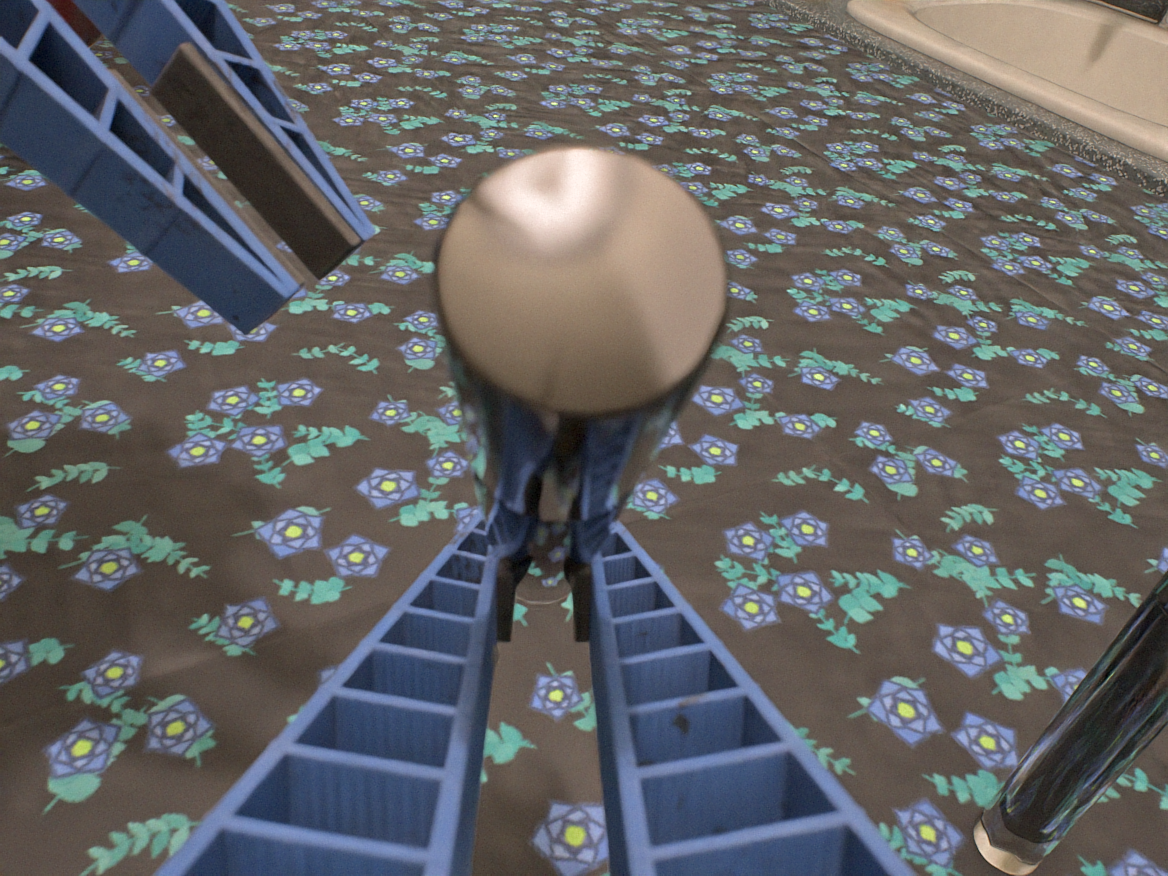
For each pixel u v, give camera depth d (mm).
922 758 246
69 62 104
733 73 683
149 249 111
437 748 83
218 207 109
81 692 233
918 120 648
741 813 78
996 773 245
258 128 119
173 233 108
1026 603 295
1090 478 349
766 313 417
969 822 233
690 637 103
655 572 118
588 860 214
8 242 391
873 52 904
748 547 300
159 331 354
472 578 122
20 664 237
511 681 250
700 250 50
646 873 62
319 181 122
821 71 711
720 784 76
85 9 119
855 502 323
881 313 429
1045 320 442
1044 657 278
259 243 111
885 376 388
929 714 257
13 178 434
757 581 289
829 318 420
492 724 239
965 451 354
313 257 127
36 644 242
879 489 330
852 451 346
